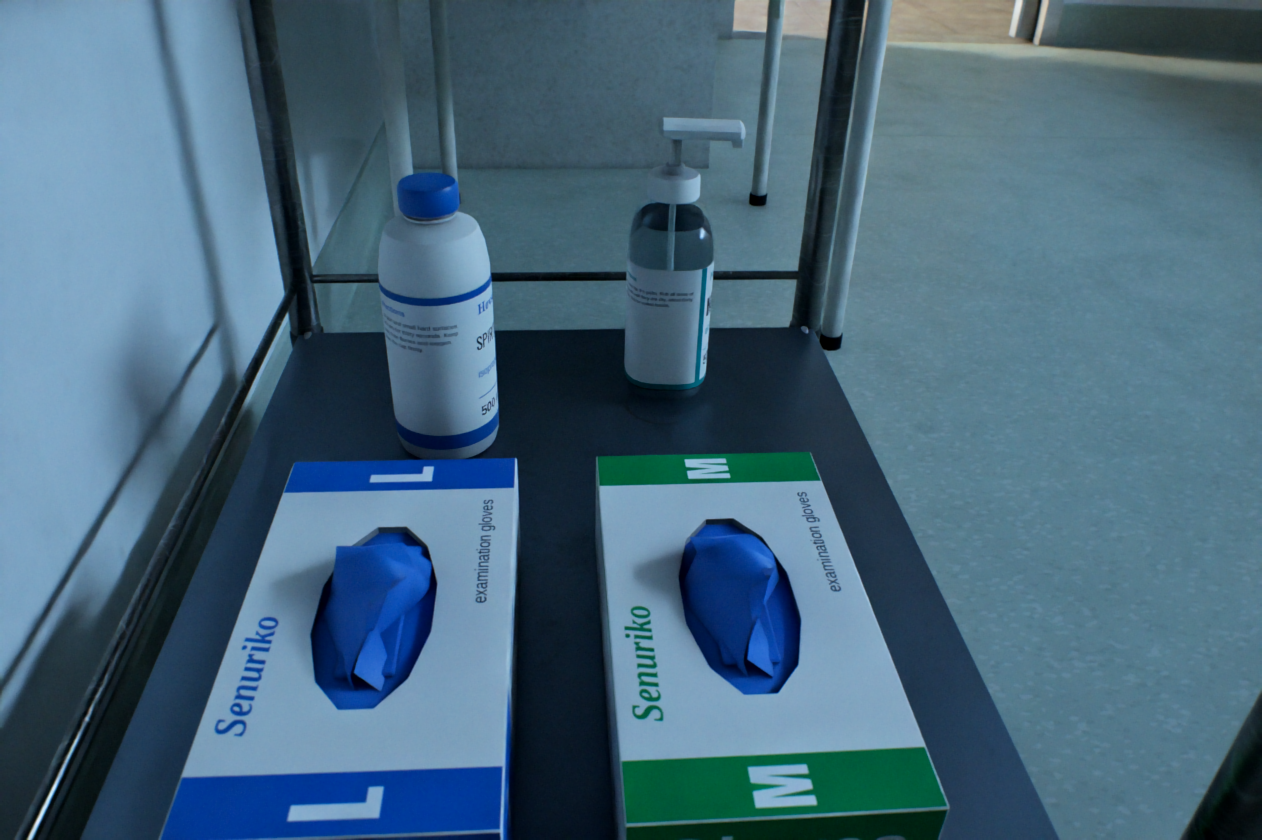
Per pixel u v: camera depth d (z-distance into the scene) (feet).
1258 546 3.045
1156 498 3.245
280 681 1.375
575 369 2.554
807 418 2.384
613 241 4.951
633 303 2.318
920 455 3.424
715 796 1.236
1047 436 3.546
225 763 1.257
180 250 2.379
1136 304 4.500
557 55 5.511
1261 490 3.297
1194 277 4.779
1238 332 4.290
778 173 5.894
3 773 1.564
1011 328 4.260
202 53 2.543
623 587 1.556
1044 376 3.913
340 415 2.343
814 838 1.241
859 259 4.842
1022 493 3.251
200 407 2.500
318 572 1.566
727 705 1.360
